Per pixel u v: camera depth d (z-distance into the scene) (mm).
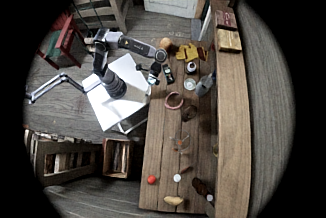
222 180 454
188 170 857
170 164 869
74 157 1210
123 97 1164
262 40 458
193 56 1033
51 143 829
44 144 737
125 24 2234
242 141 483
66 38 1713
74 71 2047
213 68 946
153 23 2214
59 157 959
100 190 1107
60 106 1913
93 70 803
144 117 1829
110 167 1690
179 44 1083
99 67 748
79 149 1181
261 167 437
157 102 971
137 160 1701
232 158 471
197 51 1042
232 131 494
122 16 1886
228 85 538
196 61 1040
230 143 484
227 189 446
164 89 993
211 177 812
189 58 1031
